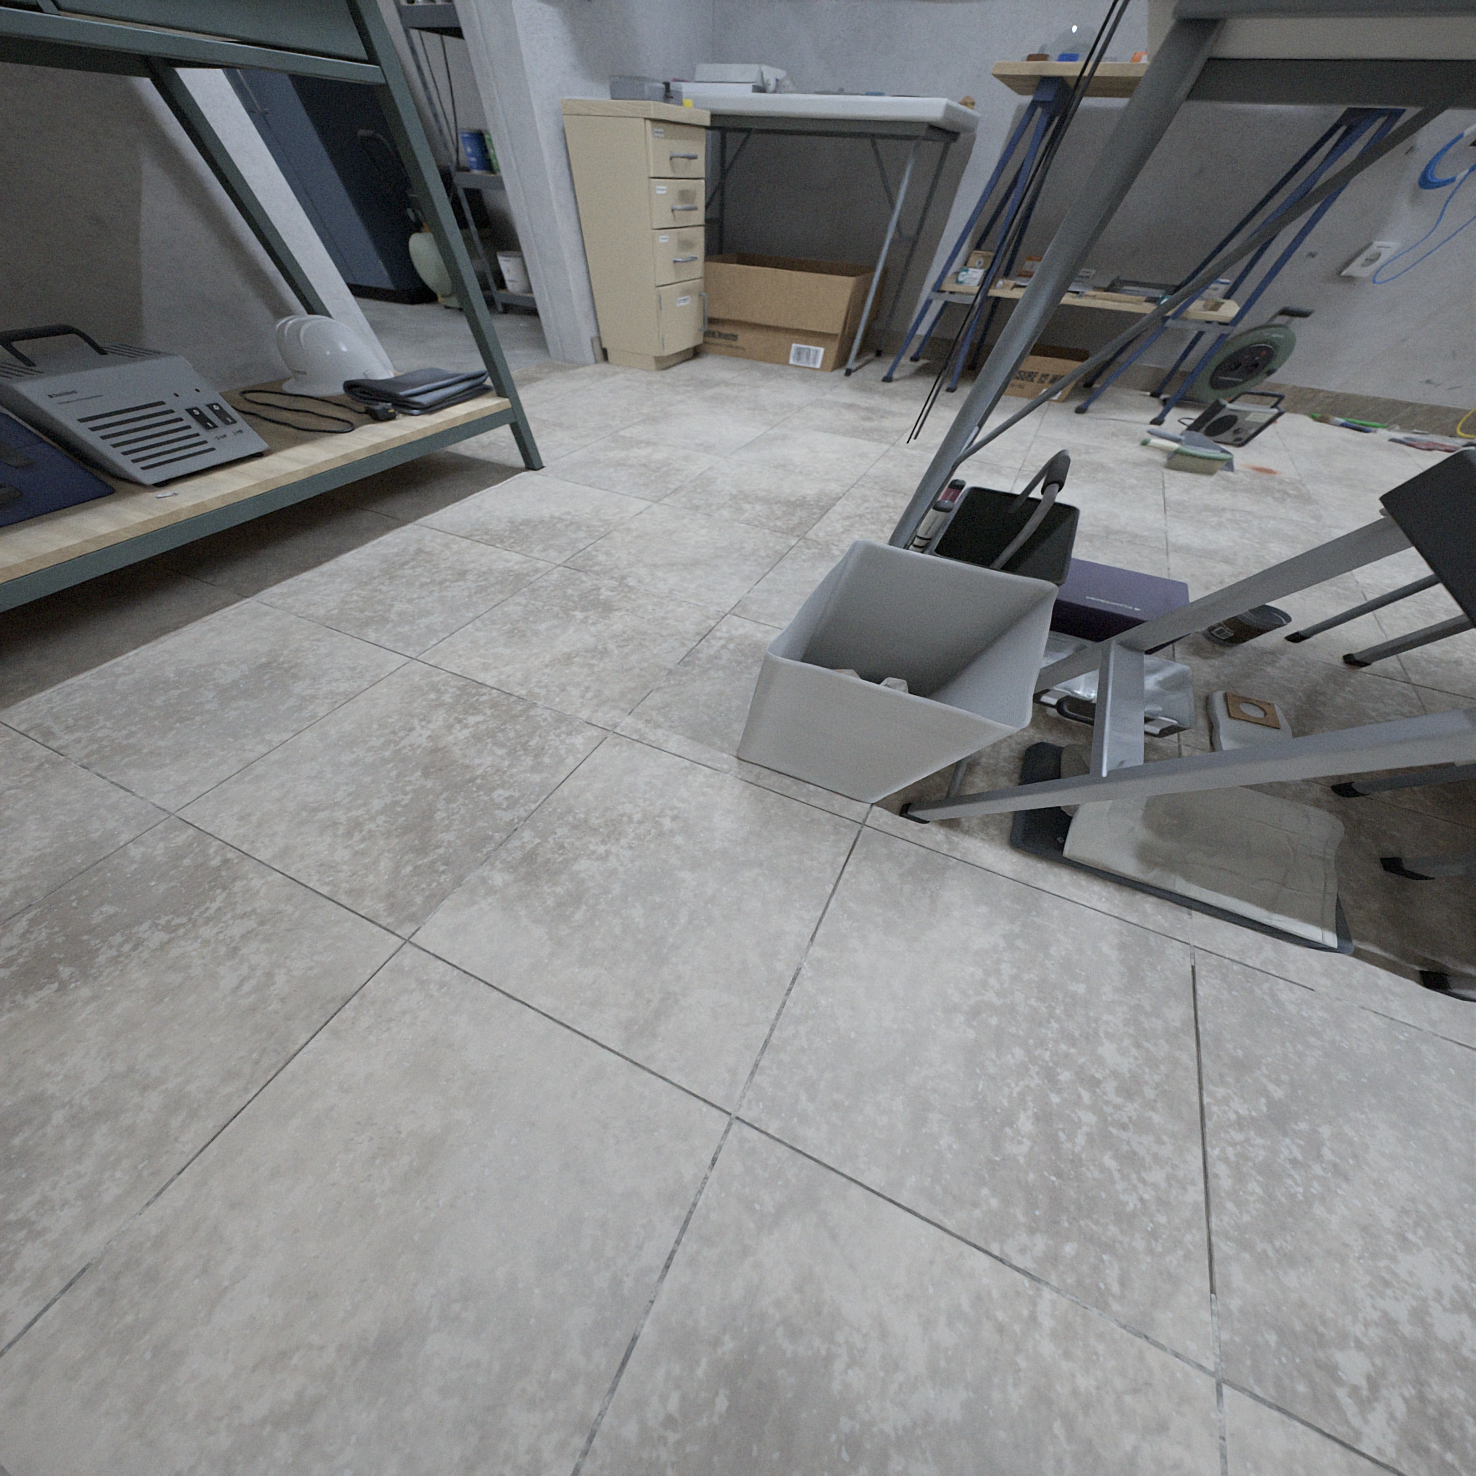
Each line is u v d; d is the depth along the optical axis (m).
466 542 0.982
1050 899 0.543
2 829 0.547
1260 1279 0.359
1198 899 0.509
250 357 1.035
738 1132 0.402
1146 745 0.698
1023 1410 0.317
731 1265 0.353
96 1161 0.375
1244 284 1.570
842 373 1.906
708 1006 0.461
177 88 0.748
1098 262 1.651
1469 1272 0.366
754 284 1.734
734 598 0.893
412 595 0.860
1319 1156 0.406
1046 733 0.706
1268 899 0.508
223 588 0.852
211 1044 0.426
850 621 0.609
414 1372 0.317
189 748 0.629
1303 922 0.495
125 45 0.469
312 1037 0.434
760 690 0.431
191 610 0.809
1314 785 0.663
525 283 2.212
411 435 0.903
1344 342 1.598
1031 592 0.464
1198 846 0.536
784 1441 0.305
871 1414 0.313
